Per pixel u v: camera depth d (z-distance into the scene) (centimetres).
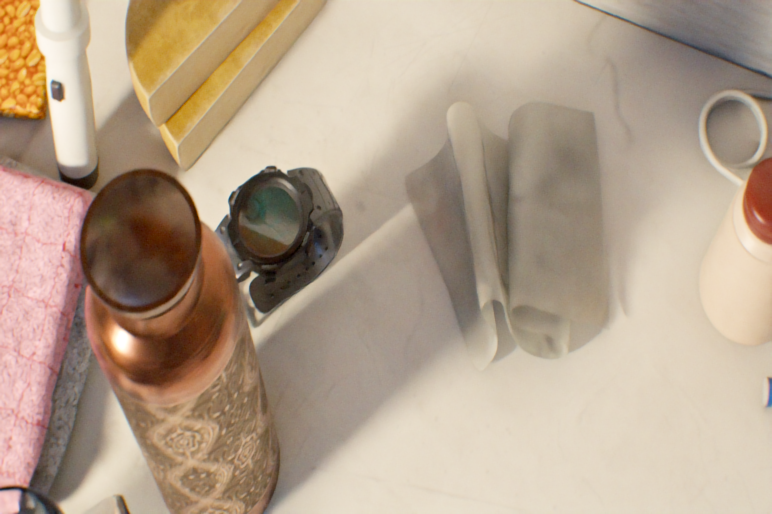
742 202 88.3
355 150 100.9
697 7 99.2
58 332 93.9
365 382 95.7
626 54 102.3
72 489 94.2
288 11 101.2
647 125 100.6
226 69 99.8
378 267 98.1
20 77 101.9
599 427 94.2
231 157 101.0
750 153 99.7
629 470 93.2
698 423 94.0
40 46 92.4
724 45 101.1
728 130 100.3
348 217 99.3
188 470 82.7
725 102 100.9
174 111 98.7
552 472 93.4
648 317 96.3
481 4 104.0
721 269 92.1
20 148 101.9
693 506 92.3
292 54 103.3
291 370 96.1
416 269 98.0
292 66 103.0
